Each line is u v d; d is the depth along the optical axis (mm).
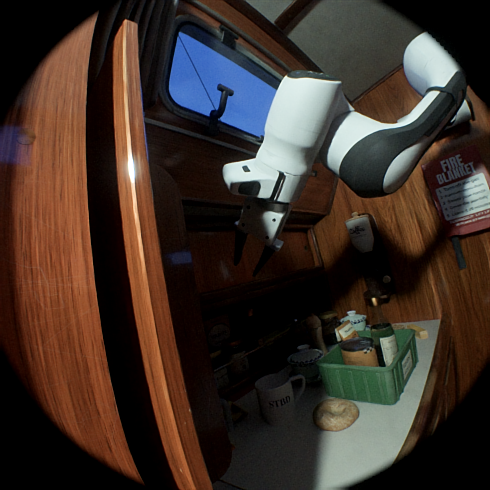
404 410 380
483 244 689
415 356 532
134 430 145
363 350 474
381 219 929
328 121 299
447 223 732
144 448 135
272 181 335
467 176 682
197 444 106
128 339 135
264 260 459
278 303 1250
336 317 1032
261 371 654
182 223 221
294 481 285
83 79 127
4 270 82
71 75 122
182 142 508
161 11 330
